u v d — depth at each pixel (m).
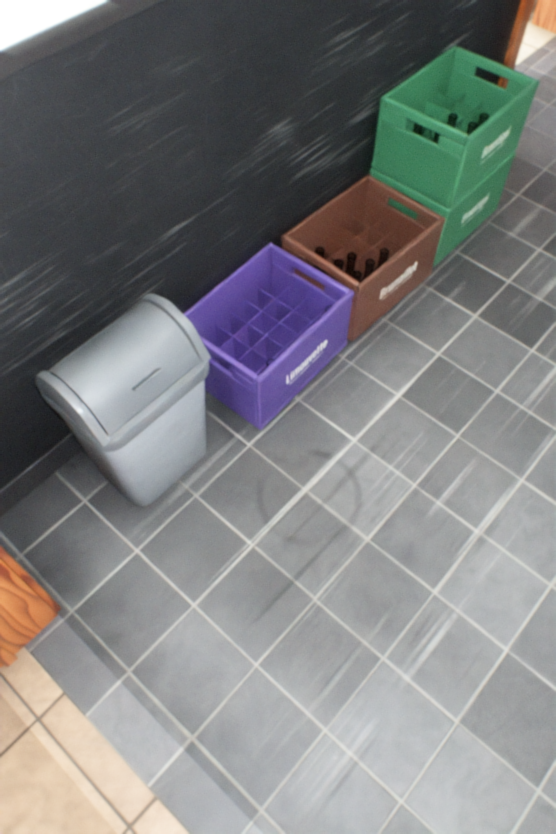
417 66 1.944
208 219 1.610
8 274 1.237
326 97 1.686
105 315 1.524
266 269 1.904
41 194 1.188
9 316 1.300
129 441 1.354
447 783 1.332
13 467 1.587
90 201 1.287
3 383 1.396
